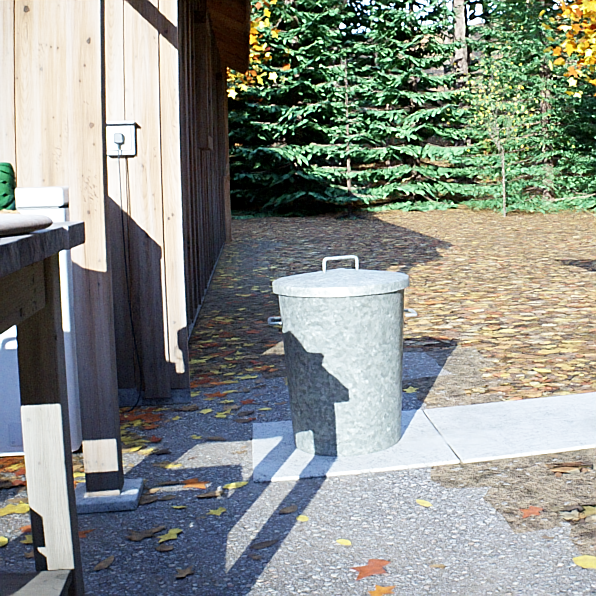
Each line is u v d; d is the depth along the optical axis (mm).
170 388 3339
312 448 2671
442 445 2746
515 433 2851
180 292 3356
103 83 2310
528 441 2761
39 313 1364
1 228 1055
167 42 3349
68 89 2249
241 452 2733
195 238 5527
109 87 3294
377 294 2670
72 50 2252
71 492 1401
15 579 1309
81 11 2257
